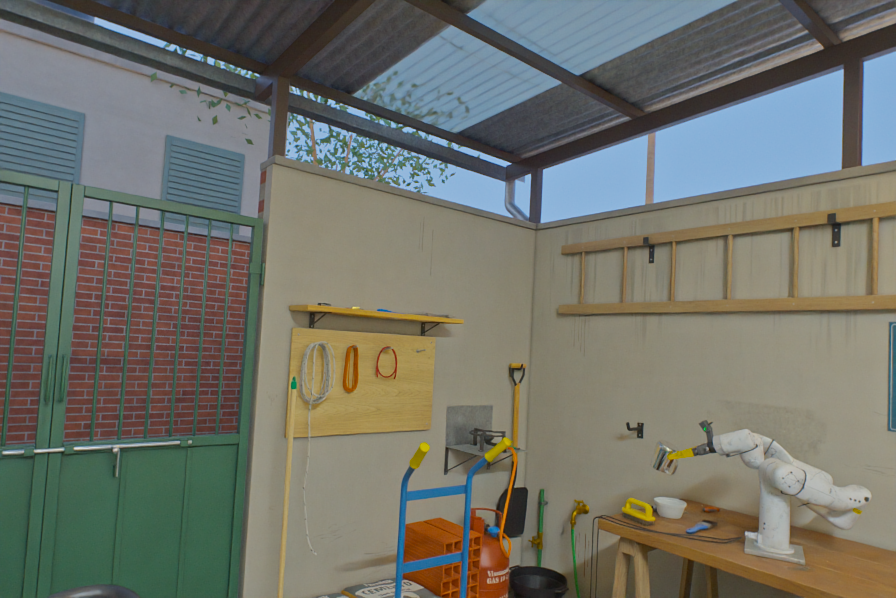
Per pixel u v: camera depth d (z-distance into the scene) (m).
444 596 2.776
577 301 3.390
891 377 2.205
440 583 2.720
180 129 6.592
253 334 2.544
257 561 2.518
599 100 3.032
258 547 2.521
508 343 3.526
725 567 1.957
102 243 4.876
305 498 2.665
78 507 2.135
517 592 3.105
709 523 2.318
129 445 2.213
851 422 2.295
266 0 2.359
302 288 2.663
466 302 3.309
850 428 2.296
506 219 3.493
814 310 2.407
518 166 3.920
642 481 2.980
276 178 2.586
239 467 2.501
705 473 2.730
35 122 5.685
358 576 2.842
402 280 3.024
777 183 2.559
